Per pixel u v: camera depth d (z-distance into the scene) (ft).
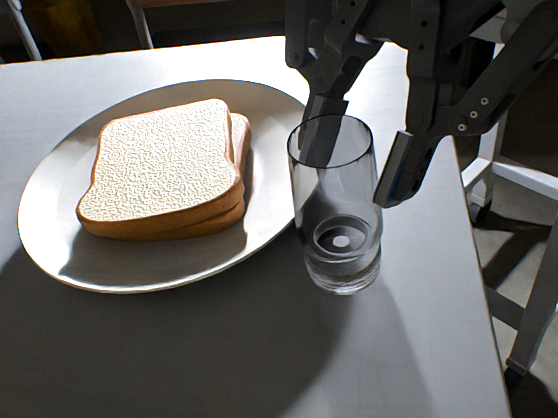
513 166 3.484
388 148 1.203
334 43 0.765
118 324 0.971
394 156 0.749
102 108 1.539
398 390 0.797
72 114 1.543
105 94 1.596
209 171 1.081
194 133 1.179
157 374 0.883
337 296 0.937
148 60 1.711
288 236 1.059
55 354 0.946
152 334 0.943
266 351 0.881
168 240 1.083
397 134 0.741
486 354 0.815
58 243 1.083
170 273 0.969
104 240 1.104
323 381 0.827
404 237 1.008
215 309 0.960
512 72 0.628
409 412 0.771
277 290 0.967
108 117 1.377
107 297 1.022
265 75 1.523
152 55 1.732
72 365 0.923
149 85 1.592
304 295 0.950
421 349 0.839
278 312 0.933
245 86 1.371
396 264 0.966
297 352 0.870
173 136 1.184
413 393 0.790
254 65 1.575
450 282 0.919
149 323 0.961
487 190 3.762
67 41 6.967
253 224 1.046
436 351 0.832
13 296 1.063
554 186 3.300
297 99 1.272
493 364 0.802
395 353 0.841
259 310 0.942
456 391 0.782
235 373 0.861
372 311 0.903
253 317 0.934
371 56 0.833
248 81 1.372
